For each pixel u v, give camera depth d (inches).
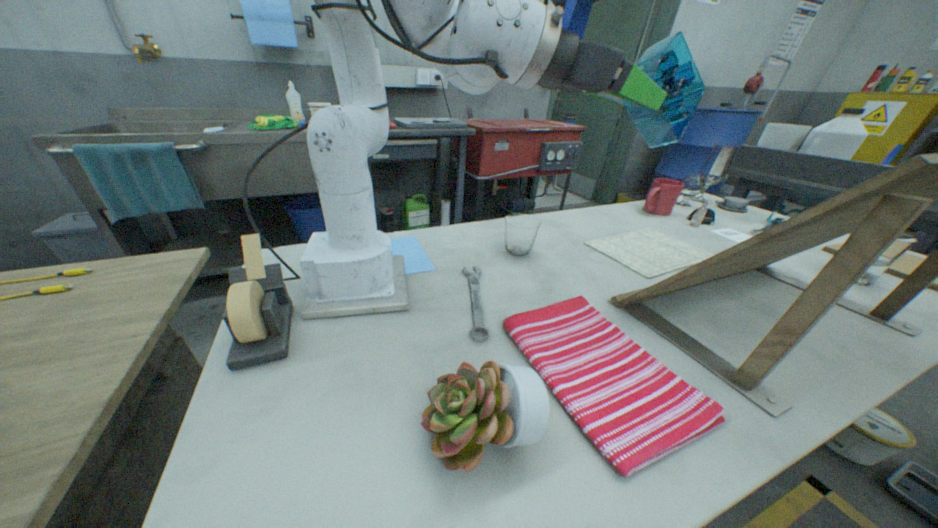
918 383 53.32
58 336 15.65
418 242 28.03
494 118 92.42
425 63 78.11
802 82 136.75
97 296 18.58
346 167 15.77
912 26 117.57
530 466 11.66
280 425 12.74
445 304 20.20
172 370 23.10
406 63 76.56
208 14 59.93
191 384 25.20
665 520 10.31
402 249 26.73
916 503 36.10
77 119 60.70
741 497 11.04
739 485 11.31
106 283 19.77
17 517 9.24
